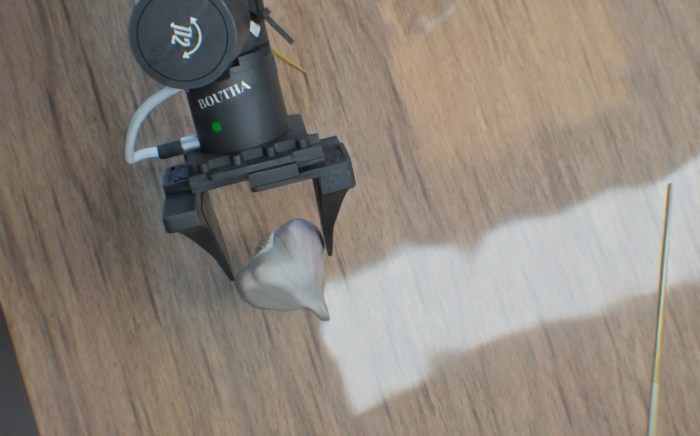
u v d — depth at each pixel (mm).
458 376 905
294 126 702
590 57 930
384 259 913
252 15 651
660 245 915
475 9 933
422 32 931
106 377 904
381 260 913
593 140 923
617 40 931
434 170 920
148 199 918
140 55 597
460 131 924
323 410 902
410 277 912
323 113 925
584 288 912
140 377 904
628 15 933
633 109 926
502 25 932
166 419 901
